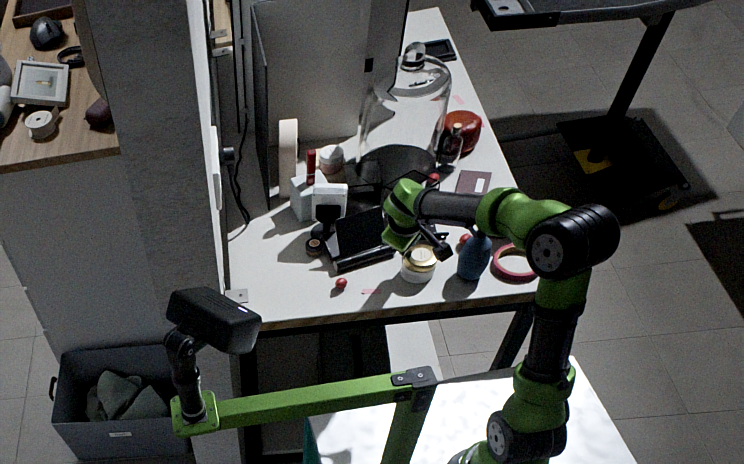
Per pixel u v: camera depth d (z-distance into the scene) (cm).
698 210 213.3
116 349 198.6
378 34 137.0
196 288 69.8
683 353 187.2
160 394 211.5
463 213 86.0
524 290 116.9
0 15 353.2
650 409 180.2
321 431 126.2
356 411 127.1
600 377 188.3
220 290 110.8
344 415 127.1
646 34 185.3
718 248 203.9
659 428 176.8
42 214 158.3
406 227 104.6
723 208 211.8
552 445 90.9
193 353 66.7
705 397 178.9
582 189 228.1
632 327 195.0
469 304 119.4
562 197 227.8
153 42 75.4
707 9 266.9
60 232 163.2
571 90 256.6
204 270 106.8
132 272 174.8
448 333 206.6
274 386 185.9
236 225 140.8
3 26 182.4
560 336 79.7
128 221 159.8
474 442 118.8
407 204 96.1
